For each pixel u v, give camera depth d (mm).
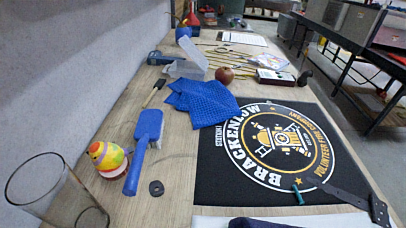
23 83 227
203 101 506
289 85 640
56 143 301
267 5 6607
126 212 281
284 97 587
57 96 300
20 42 214
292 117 504
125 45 577
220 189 328
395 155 1475
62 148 318
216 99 539
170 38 1030
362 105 1746
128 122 460
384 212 278
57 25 279
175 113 497
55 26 275
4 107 200
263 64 746
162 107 515
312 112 528
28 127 240
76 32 332
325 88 2472
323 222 273
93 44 398
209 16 1566
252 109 526
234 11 1975
